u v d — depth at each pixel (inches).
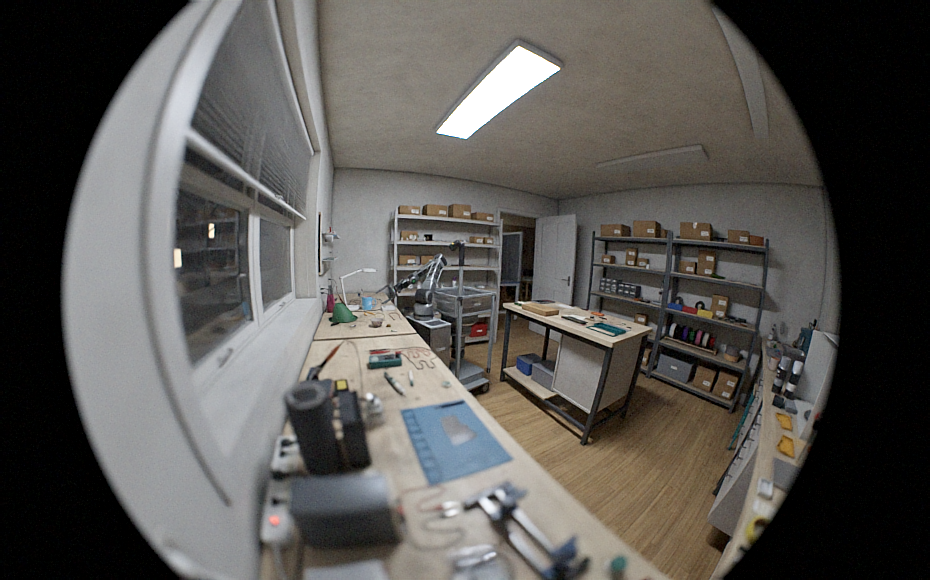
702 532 18.41
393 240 126.72
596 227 137.50
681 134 45.00
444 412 31.96
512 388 95.59
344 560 10.53
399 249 128.81
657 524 26.78
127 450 2.73
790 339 34.64
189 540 3.46
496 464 22.39
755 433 18.70
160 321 6.82
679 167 66.01
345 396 23.94
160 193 6.10
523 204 154.17
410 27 28.53
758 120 17.86
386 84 47.27
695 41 13.77
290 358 34.31
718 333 69.92
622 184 106.10
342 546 11.49
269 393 22.10
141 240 5.41
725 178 56.04
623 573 7.76
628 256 114.77
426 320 80.65
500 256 138.96
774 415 14.50
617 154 73.89
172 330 7.80
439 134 78.48
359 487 13.26
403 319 78.46
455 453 24.16
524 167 107.88
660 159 63.28
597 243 138.11
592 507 37.57
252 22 9.63
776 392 18.39
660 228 94.80
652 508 31.49
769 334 42.78
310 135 48.83
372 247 123.10
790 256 34.63
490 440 26.32
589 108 50.00
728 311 65.44
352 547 11.87
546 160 95.15
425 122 69.30
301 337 44.15
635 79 32.29
